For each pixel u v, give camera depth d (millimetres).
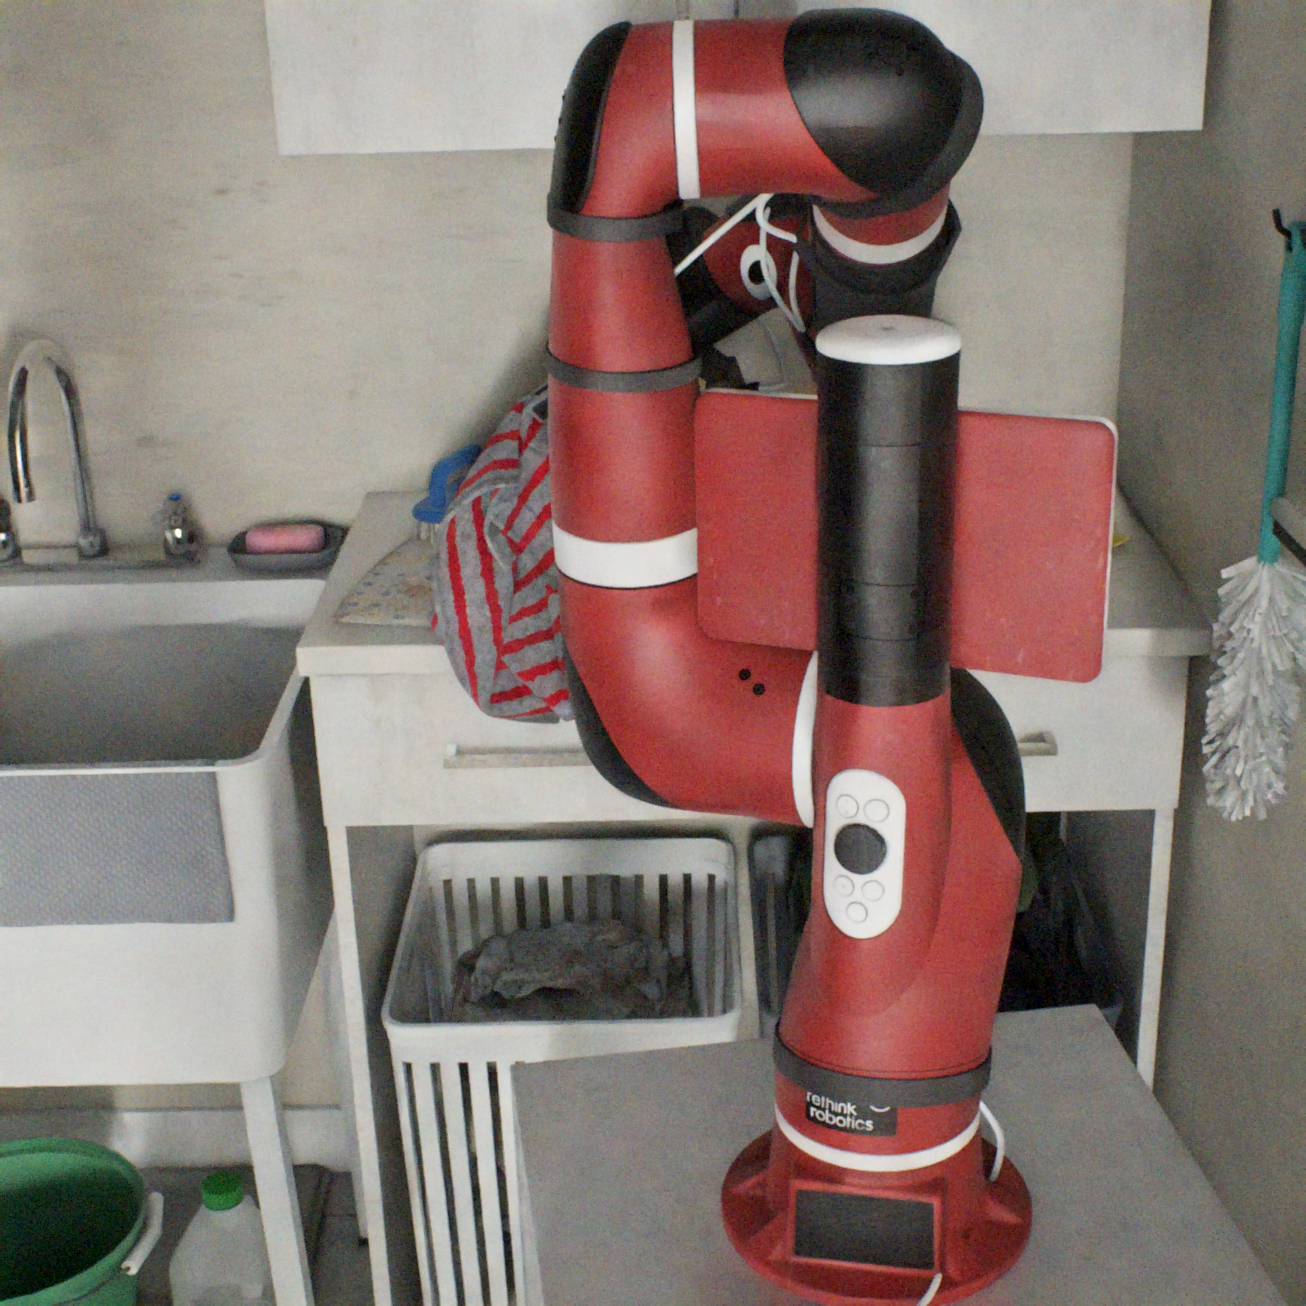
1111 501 1172
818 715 1246
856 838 1232
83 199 2214
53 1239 2357
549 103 1819
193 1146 2668
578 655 1355
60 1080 1962
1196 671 1955
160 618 2264
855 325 1168
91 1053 1948
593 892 2533
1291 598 1579
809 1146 1318
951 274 2236
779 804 1330
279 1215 2038
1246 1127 1813
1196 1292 1307
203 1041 1940
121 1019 1930
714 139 1192
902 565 1175
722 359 1754
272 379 2288
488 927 2495
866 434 1148
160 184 2207
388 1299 2227
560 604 1364
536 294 2249
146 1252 2176
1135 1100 1501
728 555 1270
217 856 1841
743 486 1249
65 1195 2342
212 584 2250
